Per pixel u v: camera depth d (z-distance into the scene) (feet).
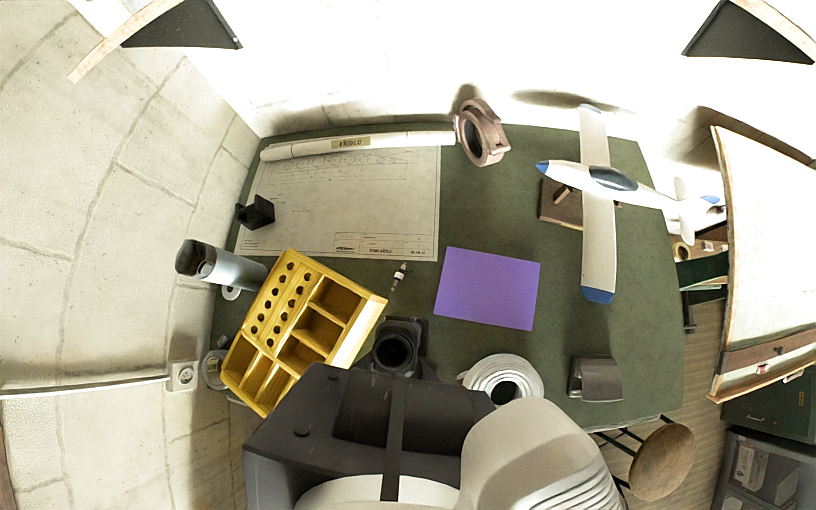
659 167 2.376
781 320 1.050
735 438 2.437
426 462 0.240
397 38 1.437
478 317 1.724
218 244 2.092
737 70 0.849
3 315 0.383
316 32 1.355
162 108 1.270
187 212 1.700
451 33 1.371
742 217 1.169
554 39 1.272
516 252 1.859
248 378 1.311
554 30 1.203
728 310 1.204
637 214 1.832
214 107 1.784
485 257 1.840
